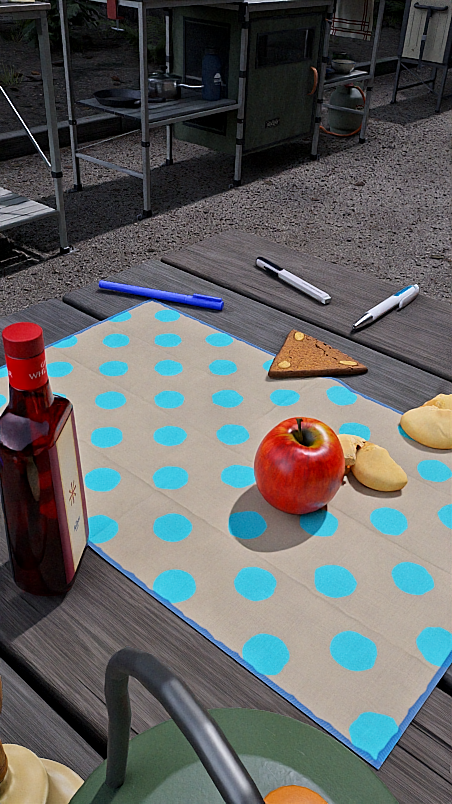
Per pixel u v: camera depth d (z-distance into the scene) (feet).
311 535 1.587
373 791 0.604
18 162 11.812
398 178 12.056
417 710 1.247
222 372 2.140
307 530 1.600
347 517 1.639
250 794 0.335
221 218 10.040
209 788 0.577
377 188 11.546
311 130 12.357
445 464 1.819
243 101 10.574
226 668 1.302
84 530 1.462
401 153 13.352
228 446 1.841
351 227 10.010
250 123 10.968
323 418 1.966
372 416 1.985
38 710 1.217
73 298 2.505
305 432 1.595
